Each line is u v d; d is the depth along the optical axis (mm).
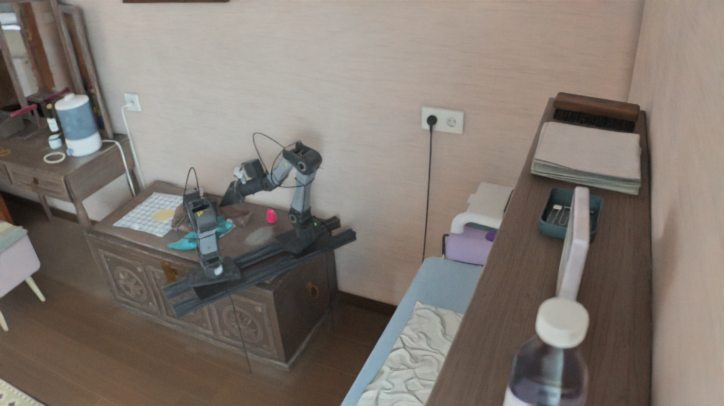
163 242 2227
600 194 759
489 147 1906
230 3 2039
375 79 1956
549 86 1702
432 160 2034
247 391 2200
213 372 2293
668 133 675
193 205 1708
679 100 624
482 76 1781
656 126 812
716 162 397
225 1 2011
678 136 594
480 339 535
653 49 1030
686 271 434
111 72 2523
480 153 1934
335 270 2485
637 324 536
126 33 2349
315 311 2362
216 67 2233
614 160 795
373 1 1801
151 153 2703
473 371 500
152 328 2536
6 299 2739
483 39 1714
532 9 1599
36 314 2632
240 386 2224
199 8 2111
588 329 536
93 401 2154
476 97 1829
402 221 2246
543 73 1688
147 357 2373
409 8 1762
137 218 2398
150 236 2269
